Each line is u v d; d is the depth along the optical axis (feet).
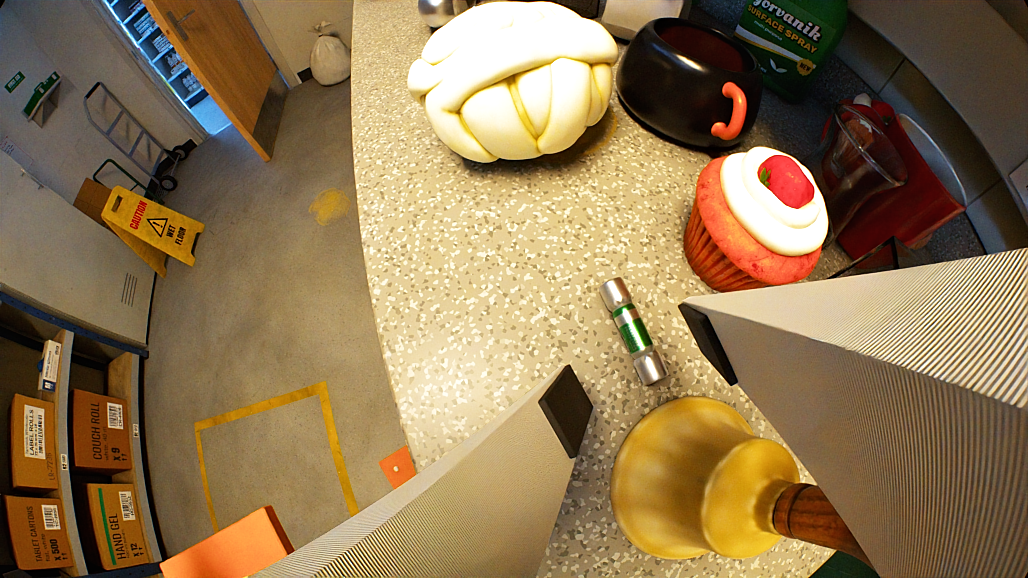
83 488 1.469
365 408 3.291
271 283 3.970
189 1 2.208
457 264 0.561
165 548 2.264
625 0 0.692
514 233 0.580
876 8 0.327
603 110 0.543
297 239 4.230
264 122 4.862
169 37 2.080
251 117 4.389
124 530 1.724
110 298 2.911
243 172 5.031
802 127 0.708
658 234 0.568
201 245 4.398
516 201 0.607
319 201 4.482
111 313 2.885
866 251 0.475
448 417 0.464
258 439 3.124
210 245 4.371
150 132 4.580
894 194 0.352
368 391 3.365
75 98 2.158
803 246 0.331
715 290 0.520
